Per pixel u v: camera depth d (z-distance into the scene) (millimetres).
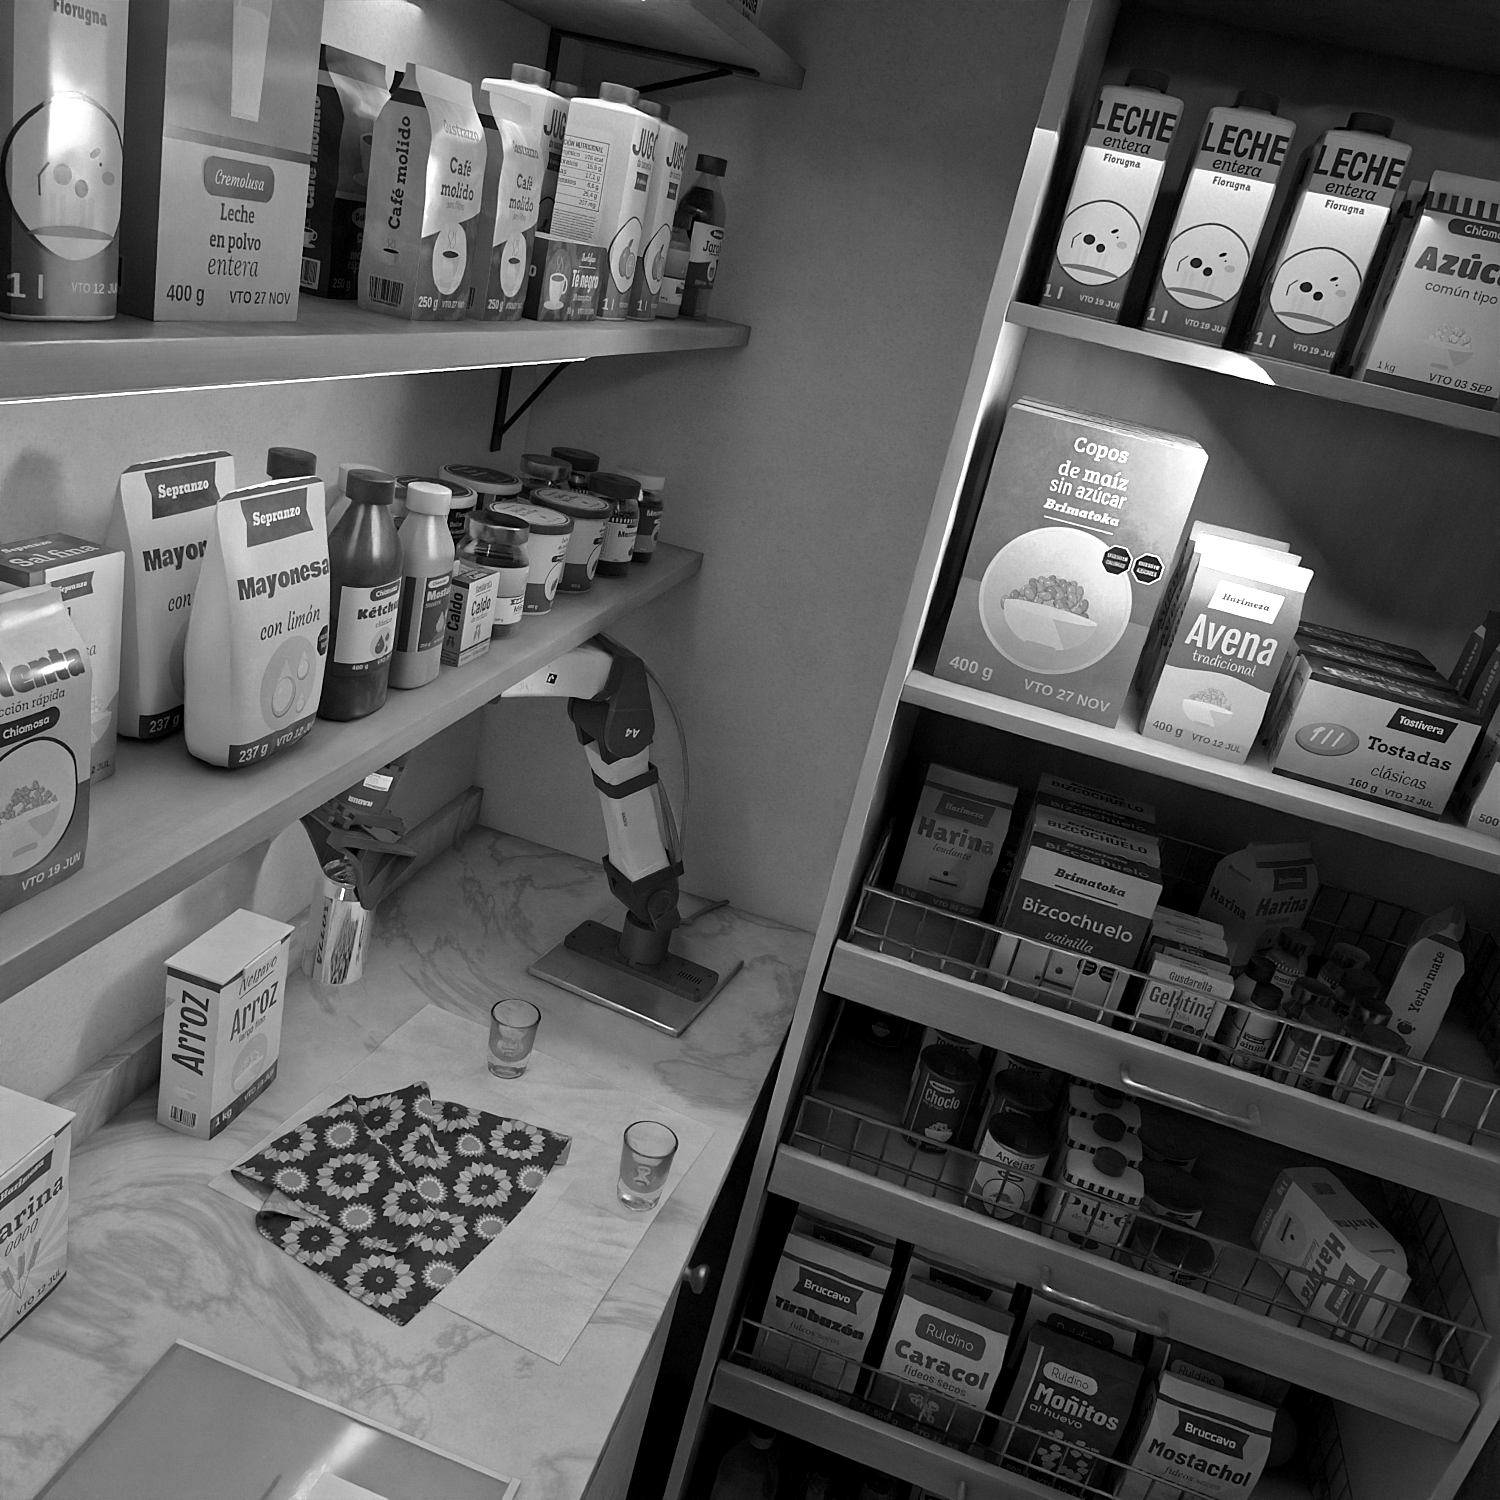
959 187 1539
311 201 895
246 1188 1199
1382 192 1070
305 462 953
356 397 1328
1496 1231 1400
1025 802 1730
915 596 1223
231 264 696
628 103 1197
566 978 1616
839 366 1637
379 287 898
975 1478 1516
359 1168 1237
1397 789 1210
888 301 1598
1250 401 1514
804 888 1868
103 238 602
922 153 1538
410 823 1780
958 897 1540
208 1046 1209
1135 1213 1379
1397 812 1208
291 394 1217
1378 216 1077
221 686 830
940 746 1738
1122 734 1251
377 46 1188
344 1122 1283
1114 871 1293
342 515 948
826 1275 1549
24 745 651
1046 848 1309
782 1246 1829
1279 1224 1489
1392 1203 1653
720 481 1721
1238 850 1675
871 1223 1447
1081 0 1043
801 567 1727
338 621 953
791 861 1861
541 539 1294
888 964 1346
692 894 1912
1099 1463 1509
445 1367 1067
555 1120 1379
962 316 1581
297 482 861
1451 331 1089
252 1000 1245
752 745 1823
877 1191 1433
